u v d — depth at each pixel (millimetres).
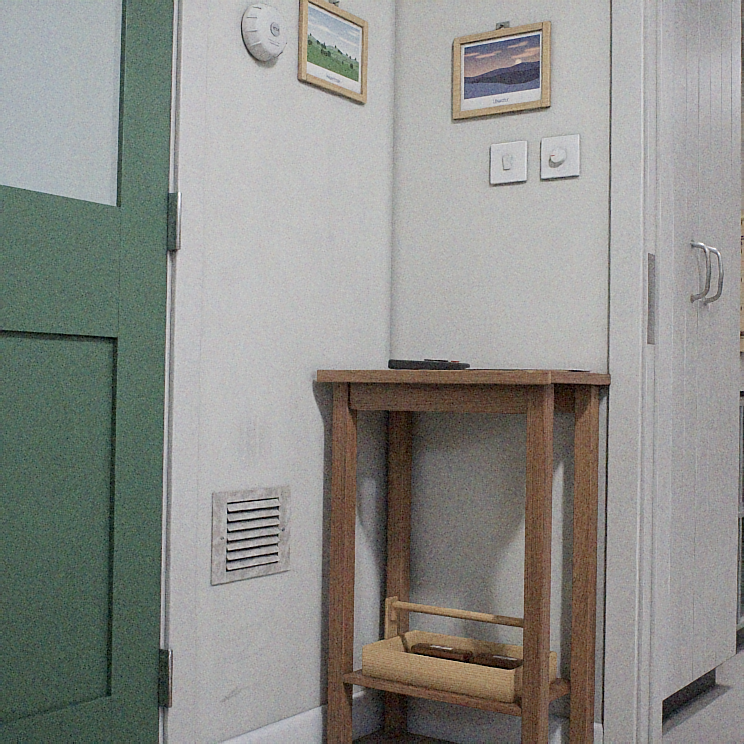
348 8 2422
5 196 1690
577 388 2231
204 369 2052
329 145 2366
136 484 1913
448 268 2475
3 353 1702
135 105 1909
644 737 2211
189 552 2000
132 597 1905
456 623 2439
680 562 2556
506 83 2399
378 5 2517
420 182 2522
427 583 2483
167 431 1974
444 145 2489
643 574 2203
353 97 2417
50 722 1759
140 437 1921
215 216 2076
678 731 2513
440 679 2169
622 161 2236
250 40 2127
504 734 2349
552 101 2343
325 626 2357
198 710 2038
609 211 2264
